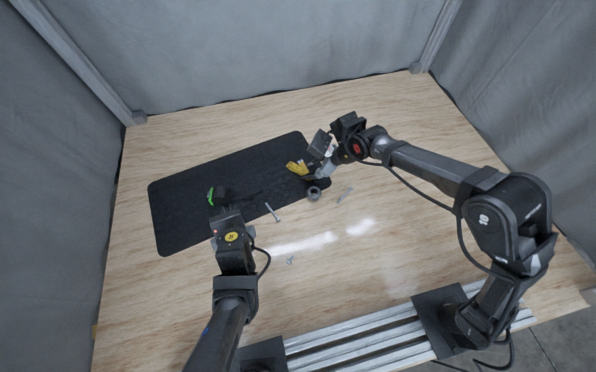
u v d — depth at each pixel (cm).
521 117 75.2
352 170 82.2
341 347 54.6
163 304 62.1
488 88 82.5
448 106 97.3
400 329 56.2
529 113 72.5
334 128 58.2
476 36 84.0
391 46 97.8
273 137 90.0
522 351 121.2
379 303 61.7
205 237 70.5
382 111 96.2
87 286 59.9
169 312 61.1
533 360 119.3
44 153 57.7
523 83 73.0
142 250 69.1
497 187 31.0
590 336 124.1
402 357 53.9
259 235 71.0
